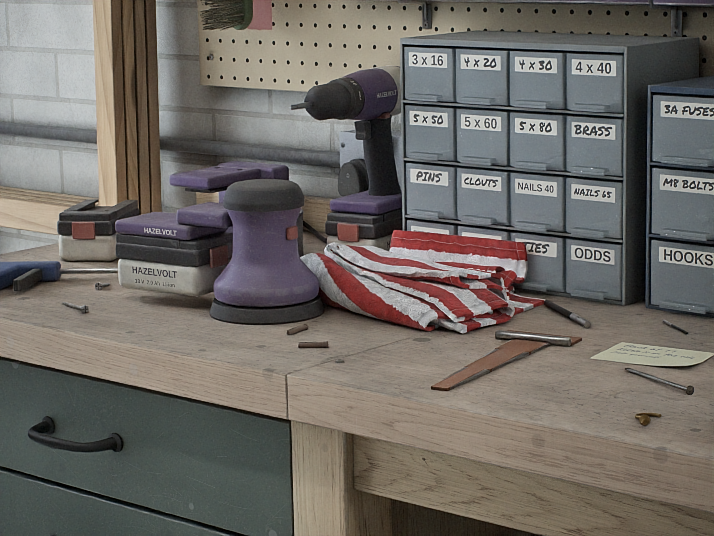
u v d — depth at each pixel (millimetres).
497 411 1572
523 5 2197
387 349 1804
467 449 1586
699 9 2044
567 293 2031
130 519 1946
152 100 2620
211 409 1837
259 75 2499
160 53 2655
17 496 2069
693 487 1441
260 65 2495
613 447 1485
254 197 1919
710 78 1982
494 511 1629
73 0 2760
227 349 1817
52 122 2837
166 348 1826
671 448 1455
